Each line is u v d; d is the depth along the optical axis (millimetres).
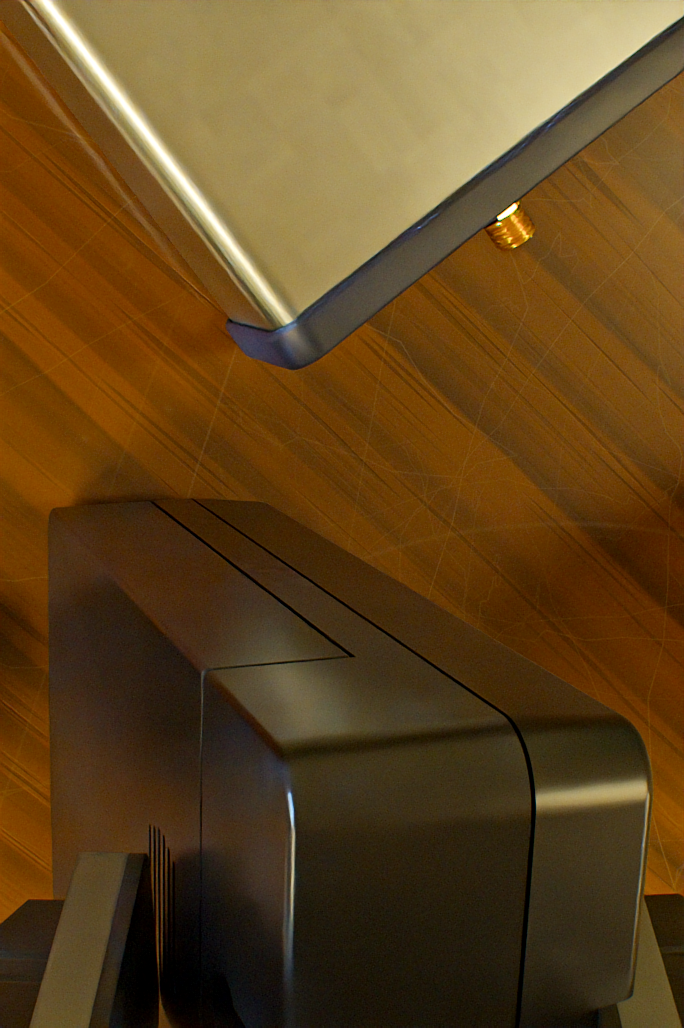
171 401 246
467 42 220
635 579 274
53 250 237
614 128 259
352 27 215
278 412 251
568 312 262
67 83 217
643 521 272
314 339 219
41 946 159
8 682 245
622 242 263
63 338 239
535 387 263
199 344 245
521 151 224
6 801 248
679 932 160
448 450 260
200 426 248
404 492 259
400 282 222
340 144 217
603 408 267
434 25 218
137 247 240
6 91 230
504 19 221
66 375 240
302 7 213
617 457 269
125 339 242
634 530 272
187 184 213
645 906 158
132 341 242
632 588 274
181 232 225
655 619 276
